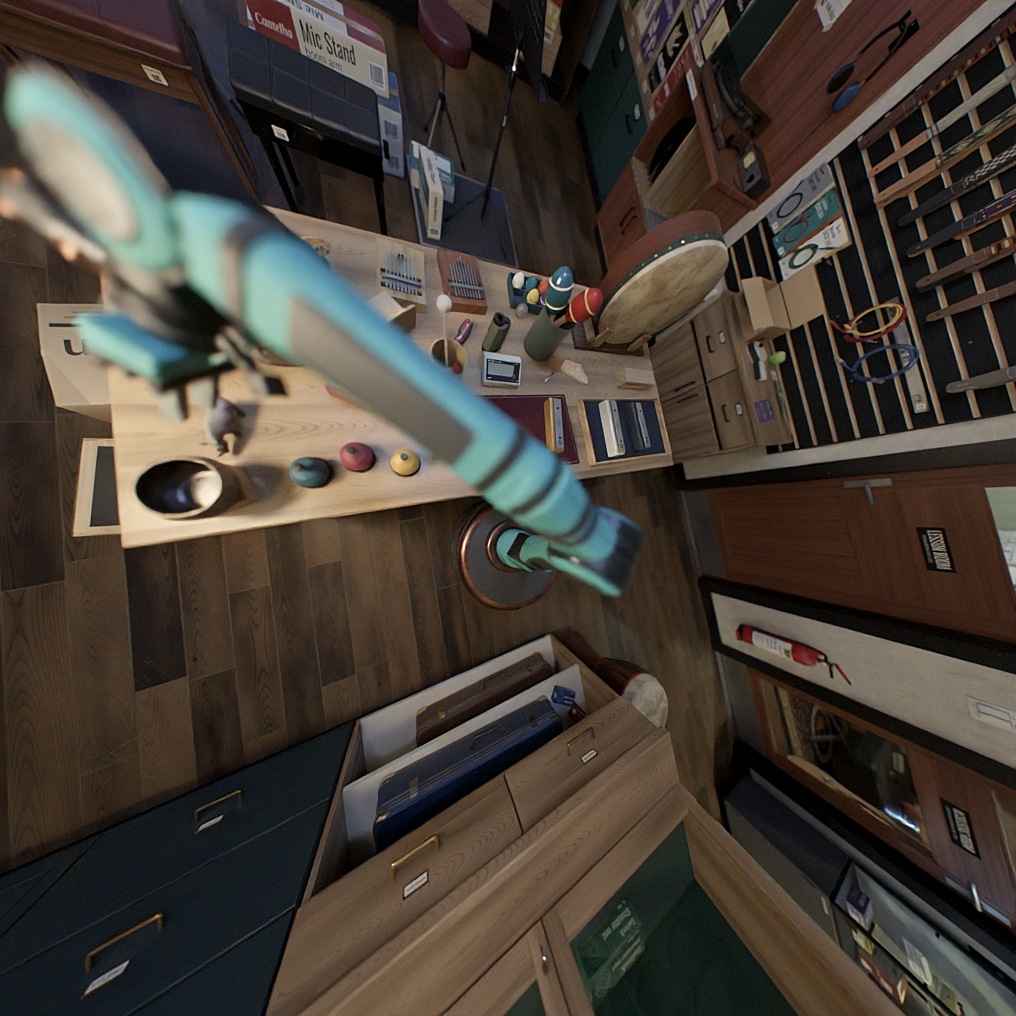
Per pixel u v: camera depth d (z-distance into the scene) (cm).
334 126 101.7
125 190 13.0
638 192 181.4
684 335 171.9
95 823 85.6
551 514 22.7
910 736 131.4
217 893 61.0
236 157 107.9
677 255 59.4
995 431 103.1
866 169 120.7
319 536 120.2
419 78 175.2
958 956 126.3
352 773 93.0
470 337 72.1
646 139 173.5
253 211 17.6
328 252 59.5
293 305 16.0
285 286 15.6
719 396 158.0
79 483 63.3
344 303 16.7
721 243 59.5
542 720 100.9
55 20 73.8
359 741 104.7
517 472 21.6
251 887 61.1
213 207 14.1
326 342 17.2
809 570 164.1
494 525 109.4
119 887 65.2
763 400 146.6
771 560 181.5
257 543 111.0
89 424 96.2
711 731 208.1
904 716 133.5
